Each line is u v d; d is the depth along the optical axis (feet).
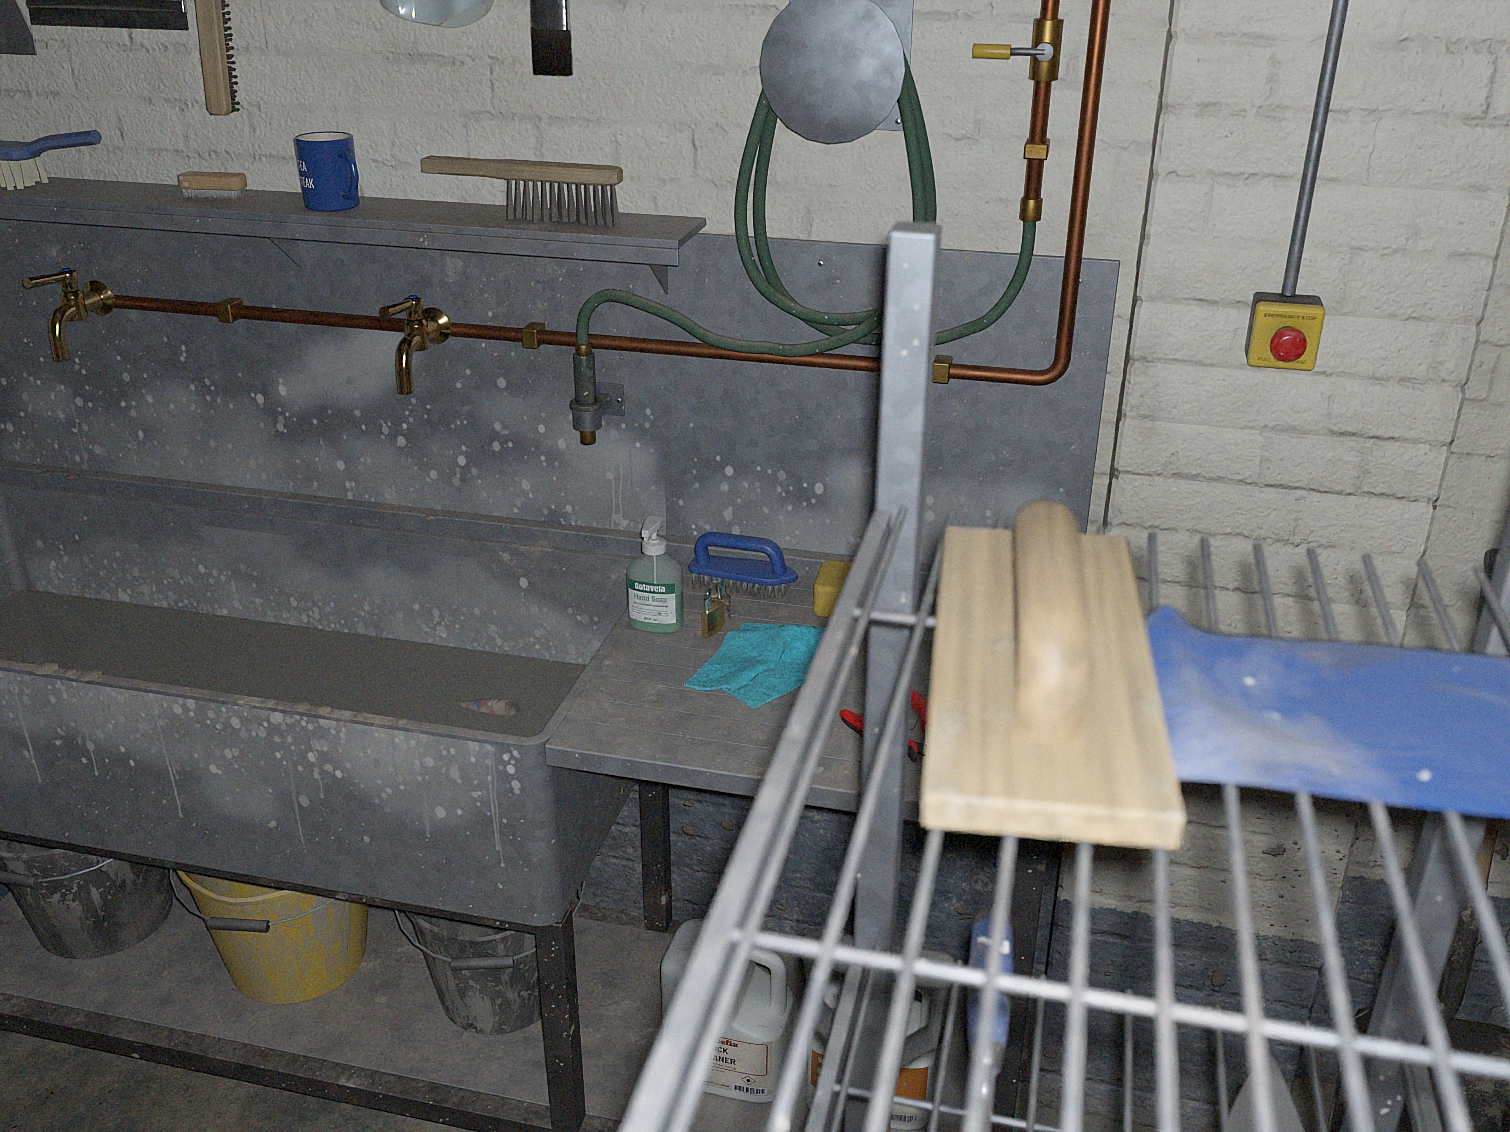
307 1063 6.989
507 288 6.682
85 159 6.981
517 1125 6.687
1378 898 7.041
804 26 5.487
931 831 2.001
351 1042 7.111
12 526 7.922
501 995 6.978
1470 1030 6.760
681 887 8.128
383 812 5.904
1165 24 5.544
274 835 6.122
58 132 6.951
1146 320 5.519
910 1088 6.495
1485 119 4.931
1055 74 5.584
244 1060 7.004
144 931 7.746
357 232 6.242
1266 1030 1.689
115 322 7.307
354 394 7.147
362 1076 6.916
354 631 7.656
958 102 5.861
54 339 6.840
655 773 5.461
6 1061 7.705
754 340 6.494
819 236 6.253
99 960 7.631
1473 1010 7.194
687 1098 1.560
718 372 6.608
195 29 6.539
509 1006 7.048
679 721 5.696
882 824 3.406
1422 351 5.320
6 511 7.882
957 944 7.820
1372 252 5.211
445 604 7.426
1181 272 5.406
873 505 6.715
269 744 5.891
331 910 7.128
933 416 6.445
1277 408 5.542
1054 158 5.866
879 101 5.543
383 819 5.921
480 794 5.728
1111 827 1.946
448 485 7.250
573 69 6.192
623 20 6.046
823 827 7.689
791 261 6.287
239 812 6.112
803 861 7.826
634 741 5.564
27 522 7.882
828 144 6.066
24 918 7.931
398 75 6.398
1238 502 5.752
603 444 6.925
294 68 6.505
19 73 6.860
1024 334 6.176
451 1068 6.962
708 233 6.347
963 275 6.127
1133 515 5.886
